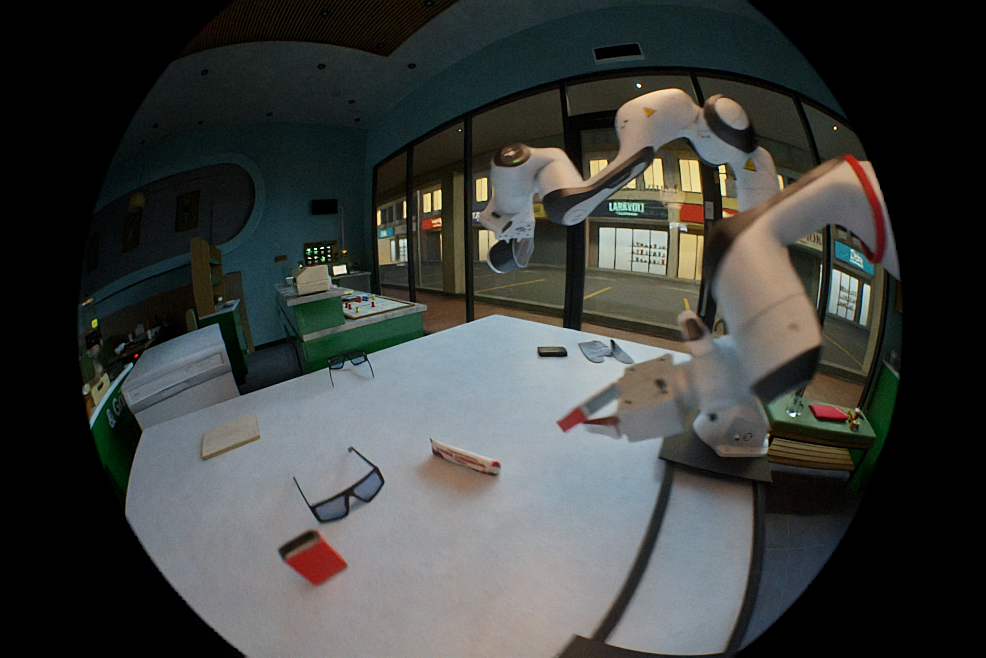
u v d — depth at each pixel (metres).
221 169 1.627
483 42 1.497
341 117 2.609
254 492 0.270
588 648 0.090
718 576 0.119
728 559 0.136
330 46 1.059
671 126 0.295
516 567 0.240
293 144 2.399
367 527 0.286
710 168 0.957
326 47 1.048
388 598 0.174
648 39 0.744
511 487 0.392
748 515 0.189
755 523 0.160
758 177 0.222
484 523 0.319
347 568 0.204
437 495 0.372
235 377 1.725
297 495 0.307
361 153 3.322
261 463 0.347
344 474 0.387
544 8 0.924
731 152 0.246
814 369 0.078
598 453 0.456
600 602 0.164
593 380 0.757
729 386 0.186
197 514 0.136
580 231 1.682
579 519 0.312
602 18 0.832
